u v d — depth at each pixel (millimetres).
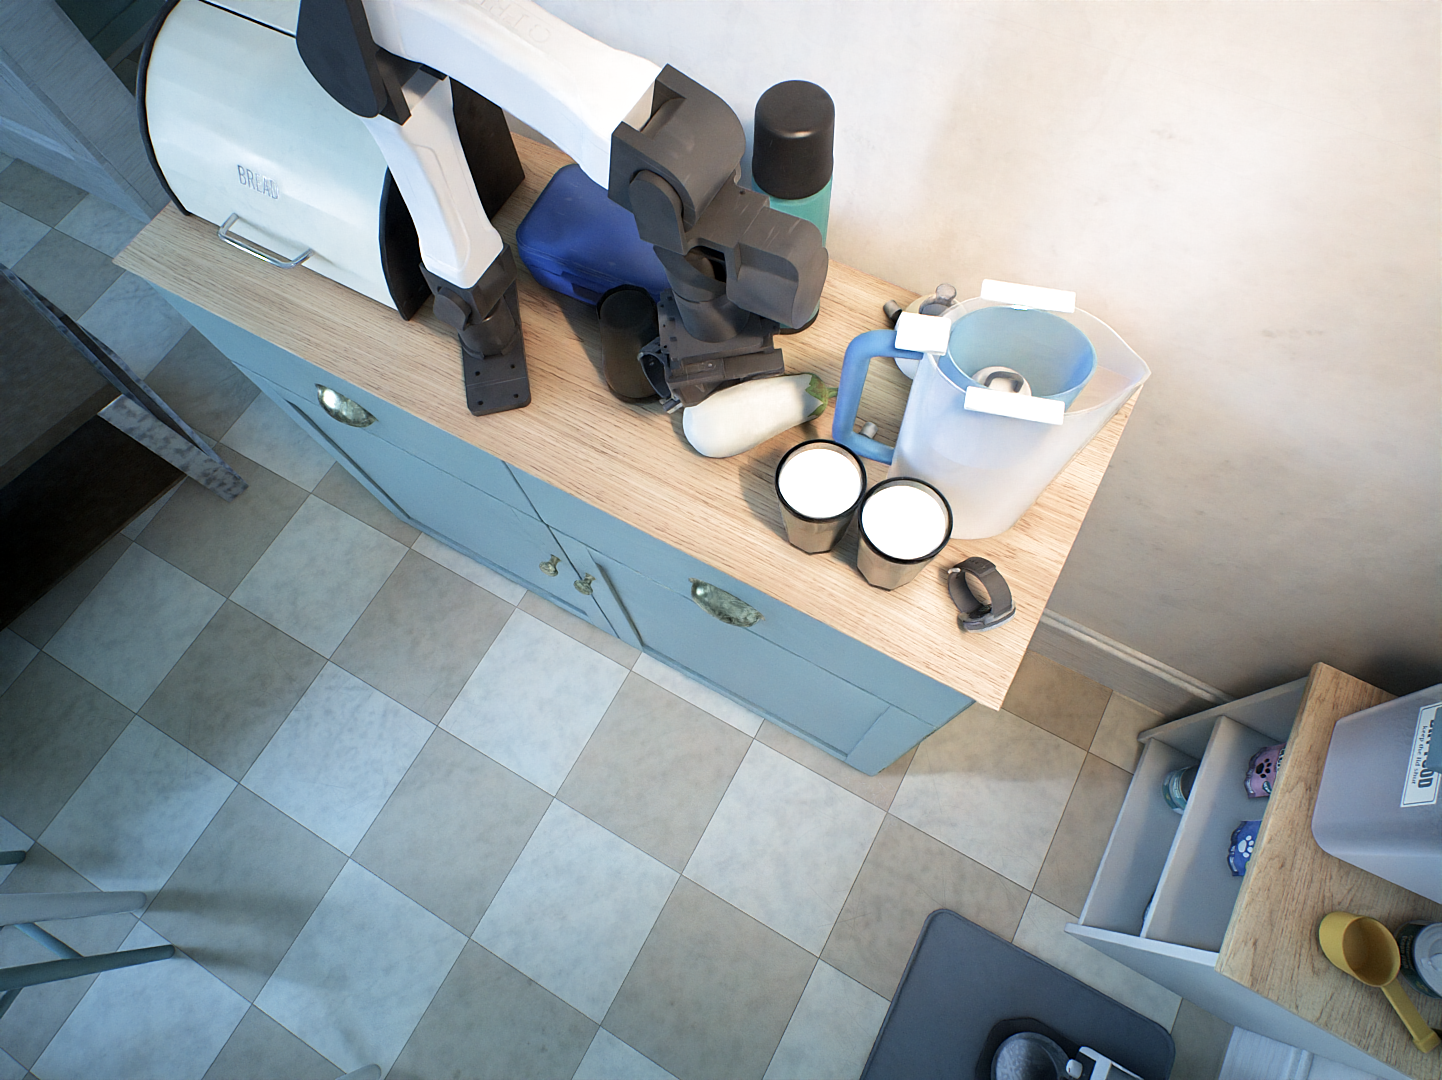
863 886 1511
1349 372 749
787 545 812
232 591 1792
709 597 903
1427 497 828
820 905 1503
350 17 483
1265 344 769
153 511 1874
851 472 723
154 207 2131
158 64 887
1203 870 1208
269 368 1093
